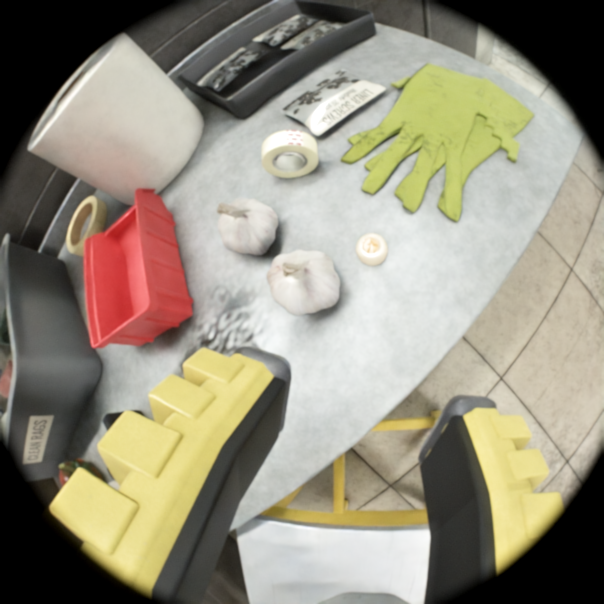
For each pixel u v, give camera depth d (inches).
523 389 34.74
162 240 11.49
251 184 12.09
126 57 7.30
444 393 38.78
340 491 35.57
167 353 12.01
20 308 9.82
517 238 8.53
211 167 13.05
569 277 34.25
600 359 29.88
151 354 12.30
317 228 10.84
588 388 30.06
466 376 38.17
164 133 11.41
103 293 11.24
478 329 38.68
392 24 22.42
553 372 33.29
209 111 14.16
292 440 9.84
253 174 12.16
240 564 38.37
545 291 35.67
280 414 2.37
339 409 9.57
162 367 11.99
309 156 10.14
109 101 7.90
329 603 9.68
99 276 11.31
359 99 10.81
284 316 10.66
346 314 10.03
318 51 11.49
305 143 9.59
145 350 12.46
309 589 10.76
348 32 11.05
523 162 8.69
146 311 9.02
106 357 13.36
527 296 36.70
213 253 12.05
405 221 9.91
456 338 8.81
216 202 12.50
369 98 10.68
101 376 13.34
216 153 13.15
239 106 12.10
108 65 6.68
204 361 2.17
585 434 28.50
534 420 33.07
